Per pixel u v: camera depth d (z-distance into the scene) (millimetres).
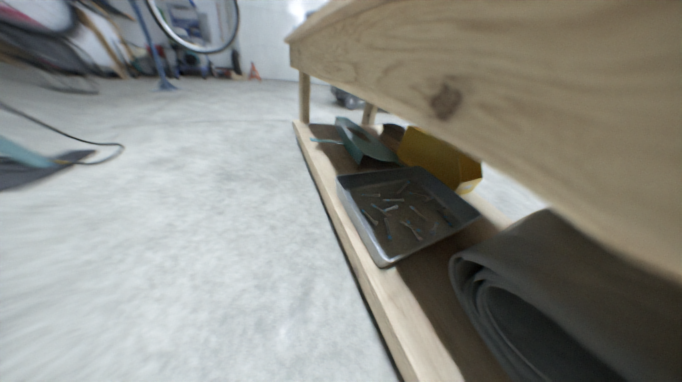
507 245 187
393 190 420
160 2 1650
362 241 286
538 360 150
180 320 228
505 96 66
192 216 389
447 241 316
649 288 111
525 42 54
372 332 270
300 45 426
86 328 187
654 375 83
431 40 94
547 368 142
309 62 363
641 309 102
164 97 1186
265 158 662
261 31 2320
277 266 336
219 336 226
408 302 216
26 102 751
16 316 190
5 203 305
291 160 682
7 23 777
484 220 390
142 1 1584
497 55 65
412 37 106
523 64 57
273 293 294
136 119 787
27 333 180
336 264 362
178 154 586
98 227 303
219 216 405
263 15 2190
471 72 78
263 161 642
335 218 347
